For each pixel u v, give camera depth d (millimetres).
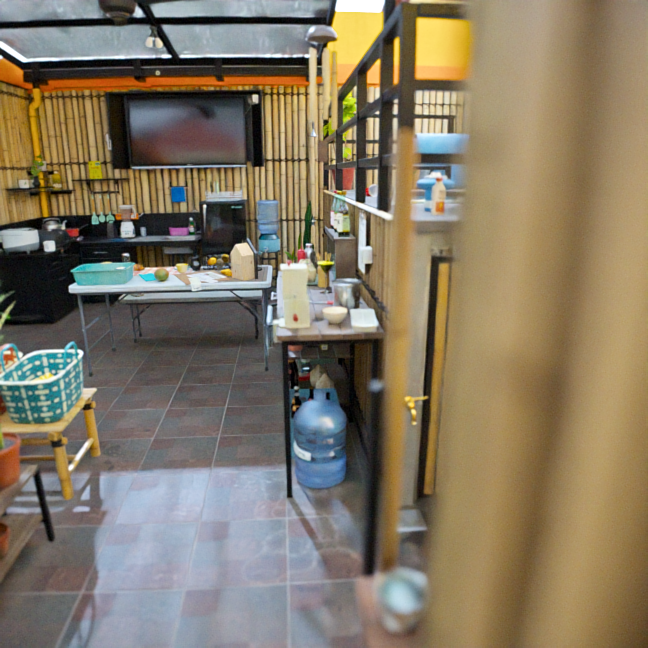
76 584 1896
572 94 192
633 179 149
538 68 201
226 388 3707
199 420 3224
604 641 178
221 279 3841
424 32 6157
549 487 236
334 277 3372
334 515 2318
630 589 167
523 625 262
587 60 186
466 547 345
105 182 6332
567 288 210
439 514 360
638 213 148
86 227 6432
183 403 3464
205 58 5791
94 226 6438
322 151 2358
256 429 3111
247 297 4643
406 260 867
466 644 300
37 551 2063
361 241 2773
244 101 6060
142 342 4723
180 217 6499
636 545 163
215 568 1996
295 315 2212
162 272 3758
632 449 159
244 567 2003
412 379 2193
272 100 6217
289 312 2263
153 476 2618
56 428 2295
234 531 2212
